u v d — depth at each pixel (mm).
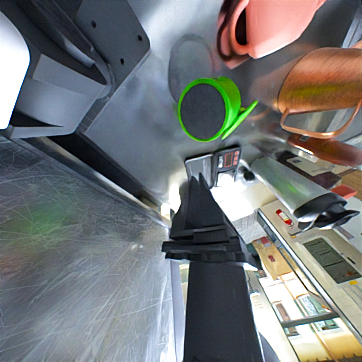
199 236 81
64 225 158
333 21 141
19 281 103
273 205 2757
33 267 115
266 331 1565
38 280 114
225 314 59
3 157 128
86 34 109
